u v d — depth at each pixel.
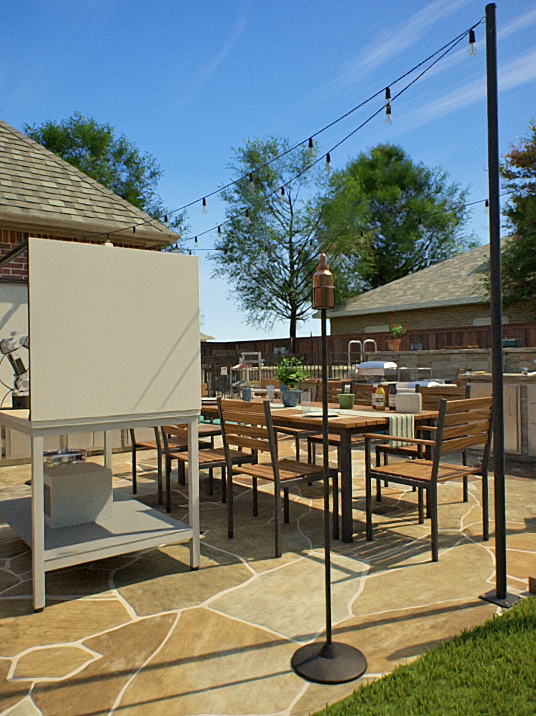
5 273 6.784
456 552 3.228
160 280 2.894
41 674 2.032
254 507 4.025
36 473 2.536
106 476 3.198
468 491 4.691
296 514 4.070
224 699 1.865
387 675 1.964
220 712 1.796
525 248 12.665
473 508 4.155
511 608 2.503
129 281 2.794
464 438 3.230
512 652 2.110
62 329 2.597
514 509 4.111
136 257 2.818
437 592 2.685
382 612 2.486
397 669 2.012
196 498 3.019
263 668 2.048
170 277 2.928
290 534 3.608
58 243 2.592
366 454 3.460
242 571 2.990
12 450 6.147
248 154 19.919
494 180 2.591
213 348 21.296
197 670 2.042
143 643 2.243
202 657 2.131
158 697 1.881
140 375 2.822
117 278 2.757
